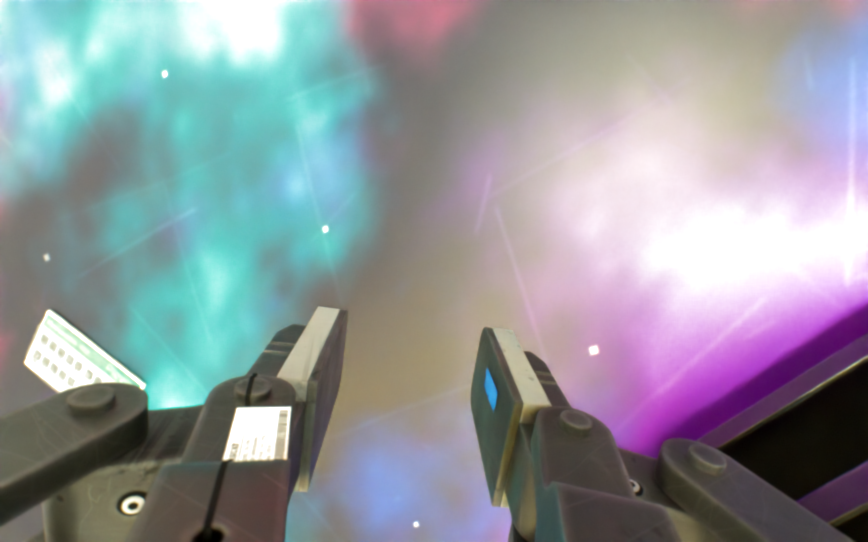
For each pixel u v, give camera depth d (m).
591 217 0.288
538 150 0.289
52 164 0.360
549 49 0.279
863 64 0.250
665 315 0.288
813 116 0.258
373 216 0.315
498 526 0.330
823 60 0.253
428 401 0.327
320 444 0.090
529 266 0.300
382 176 0.310
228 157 0.330
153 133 0.339
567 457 0.064
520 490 0.074
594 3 0.271
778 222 0.268
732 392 0.286
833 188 0.261
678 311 0.286
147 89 0.335
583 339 0.300
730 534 0.058
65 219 0.365
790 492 0.264
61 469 0.050
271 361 0.086
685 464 0.067
